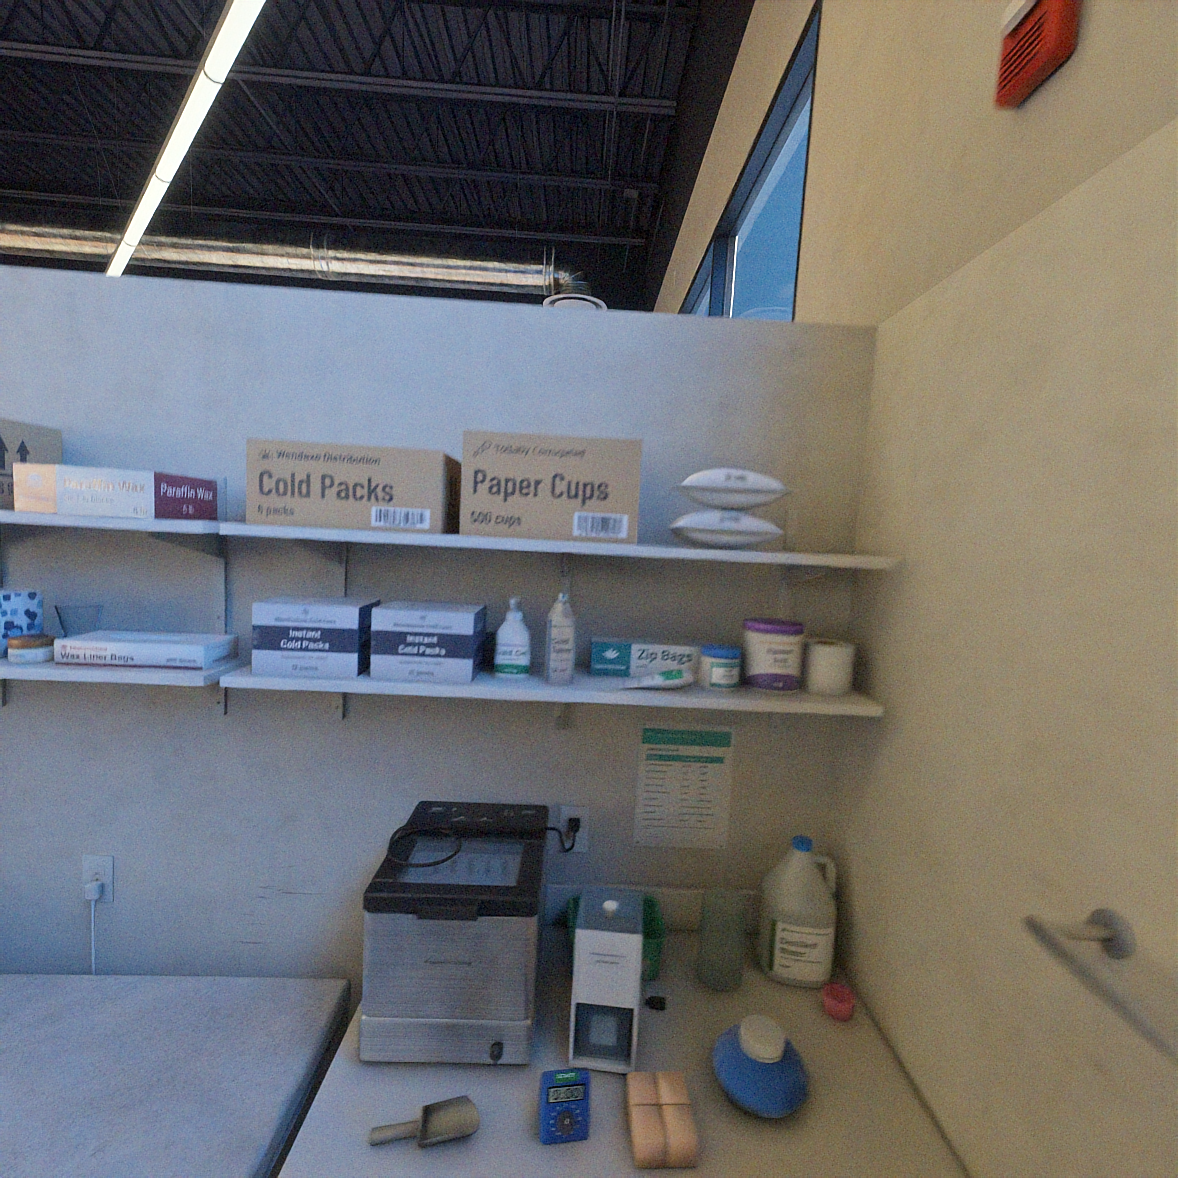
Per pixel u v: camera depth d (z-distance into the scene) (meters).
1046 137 0.914
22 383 1.372
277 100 5.575
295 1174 0.908
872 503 1.378
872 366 1.409
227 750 1.457
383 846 1.488
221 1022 1.251
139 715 1.445
